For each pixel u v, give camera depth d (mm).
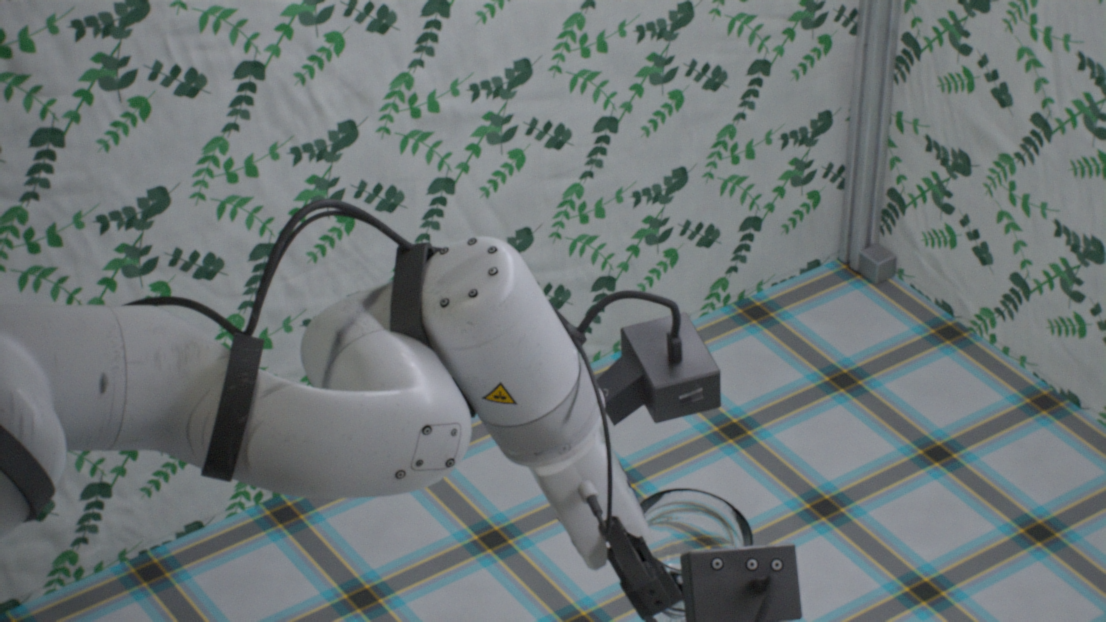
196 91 2087
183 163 2116
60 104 2015
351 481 1487
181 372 1459
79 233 2089
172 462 2275
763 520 2347
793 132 2546
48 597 2263
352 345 1532
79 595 2265
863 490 2382
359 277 2297
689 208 2511
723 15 2404
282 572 2289
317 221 2234
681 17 2373
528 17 2260
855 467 2409
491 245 1548
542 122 2335
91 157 2058
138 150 2082
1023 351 2525
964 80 2457
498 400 1570
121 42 2020
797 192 2595
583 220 2431
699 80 2429
